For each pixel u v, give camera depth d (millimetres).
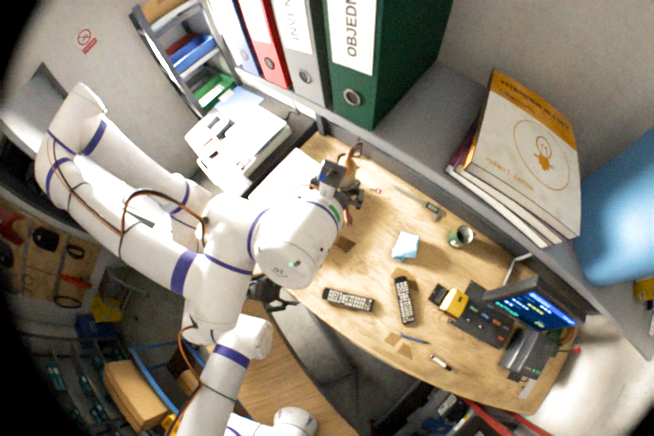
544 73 266
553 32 191
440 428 657
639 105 112
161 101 1222
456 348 622
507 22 245
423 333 662
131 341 1057
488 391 503
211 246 287
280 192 830
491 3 235
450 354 613
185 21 927
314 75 284
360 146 608
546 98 300
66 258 557
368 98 259
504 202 239
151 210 992
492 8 242
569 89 243
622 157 147
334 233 357
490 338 601
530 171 215
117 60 646
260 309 739
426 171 298
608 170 179
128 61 740
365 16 159
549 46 218
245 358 304
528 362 435
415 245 753
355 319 695
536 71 277
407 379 1198
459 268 766
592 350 353
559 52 210
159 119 1293
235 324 279
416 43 252
